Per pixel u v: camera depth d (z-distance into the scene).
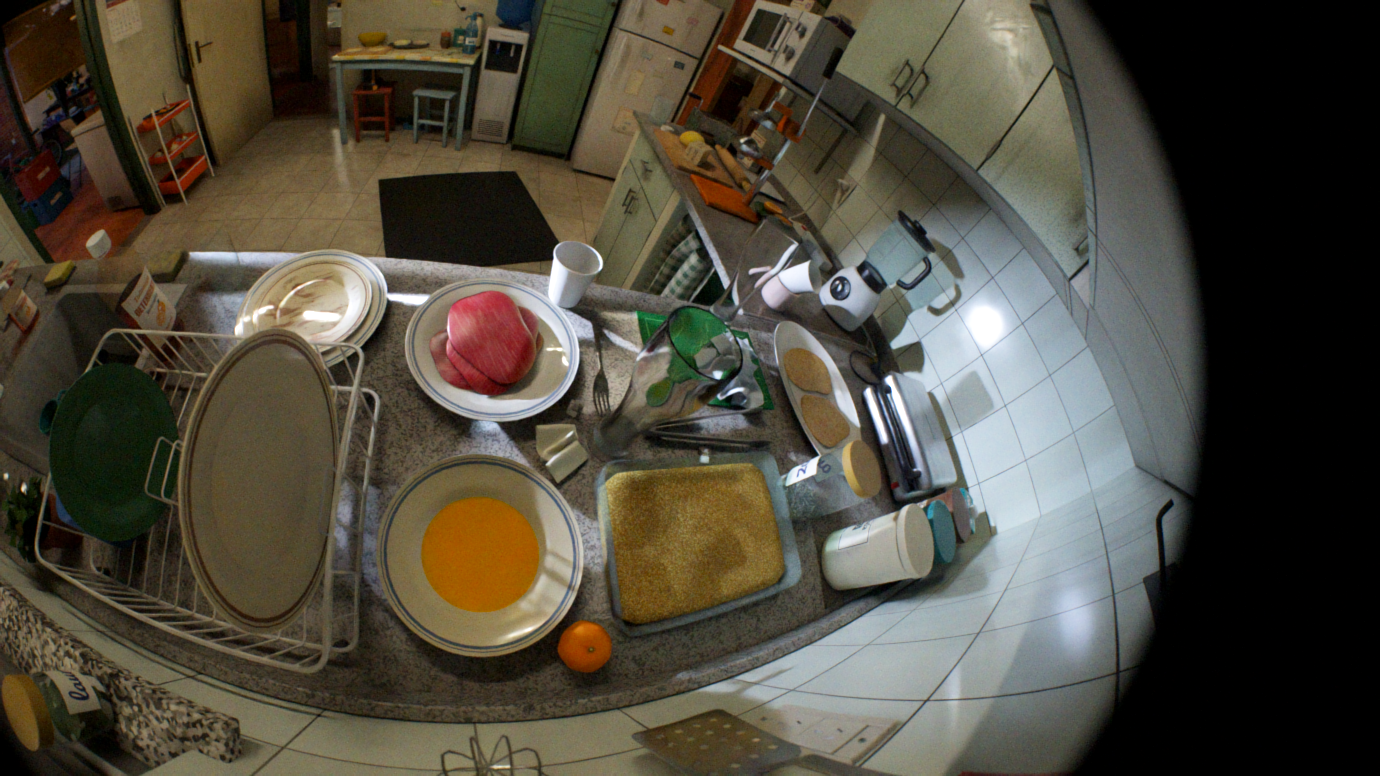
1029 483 0.355
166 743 0.069
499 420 0.452
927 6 0.270
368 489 0.388
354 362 0.464
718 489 0.476
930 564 0.318
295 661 0.262
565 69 2.046
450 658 0.315
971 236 0.528
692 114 1.348
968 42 0.225
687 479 0.472
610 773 0.158
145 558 0.242
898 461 0.540
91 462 0.171
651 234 1.287
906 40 0.382
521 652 0.336
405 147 2.376
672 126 1.402
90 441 0.173
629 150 1.531
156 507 0.253
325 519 0.323
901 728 0.095
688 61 1.800
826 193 1.059
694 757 0.127
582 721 0.259
